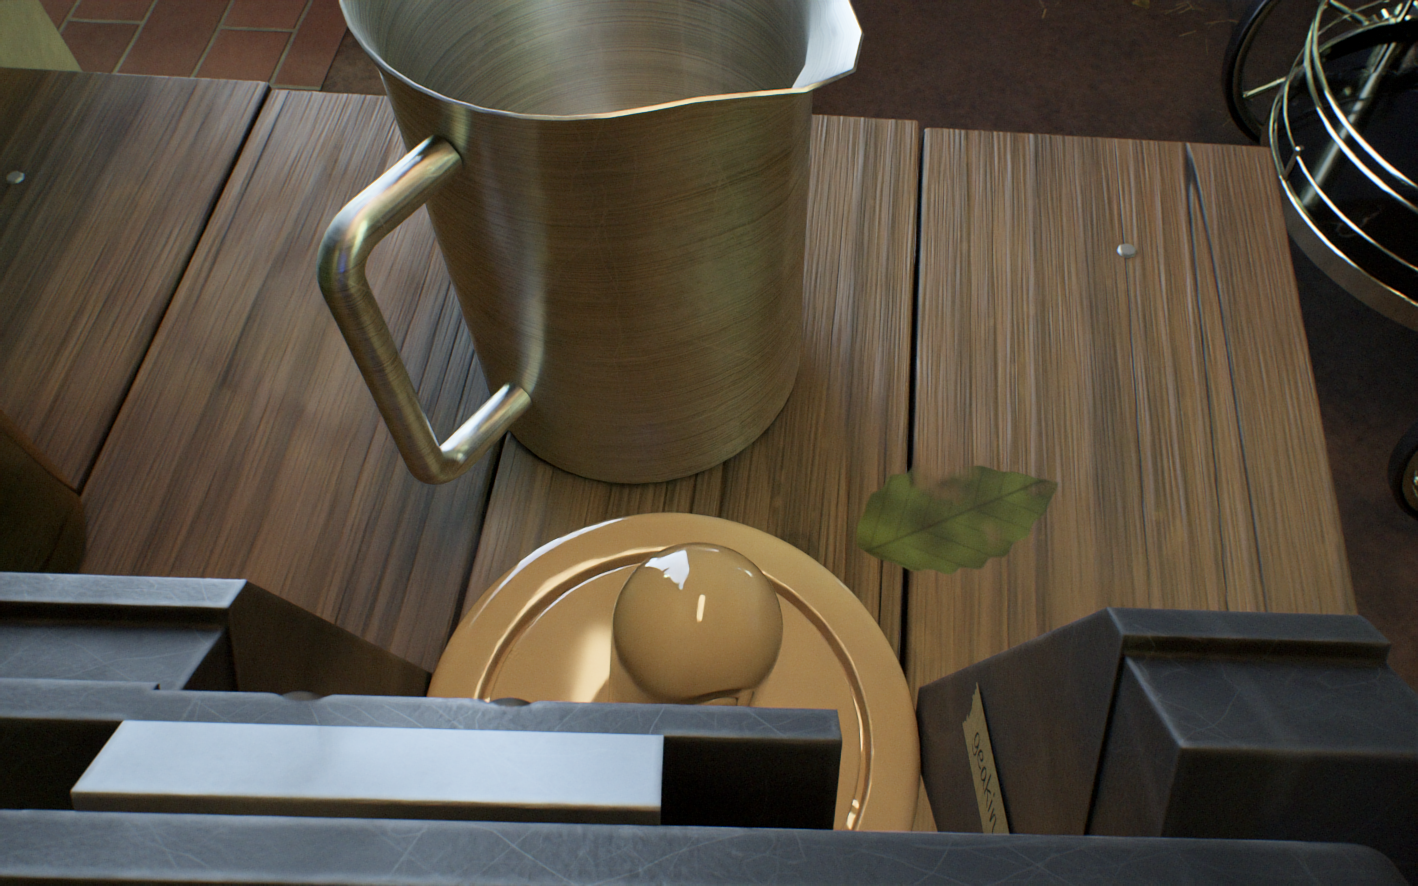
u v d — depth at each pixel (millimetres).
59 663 99
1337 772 97
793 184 338
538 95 421
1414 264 1194
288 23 1833
